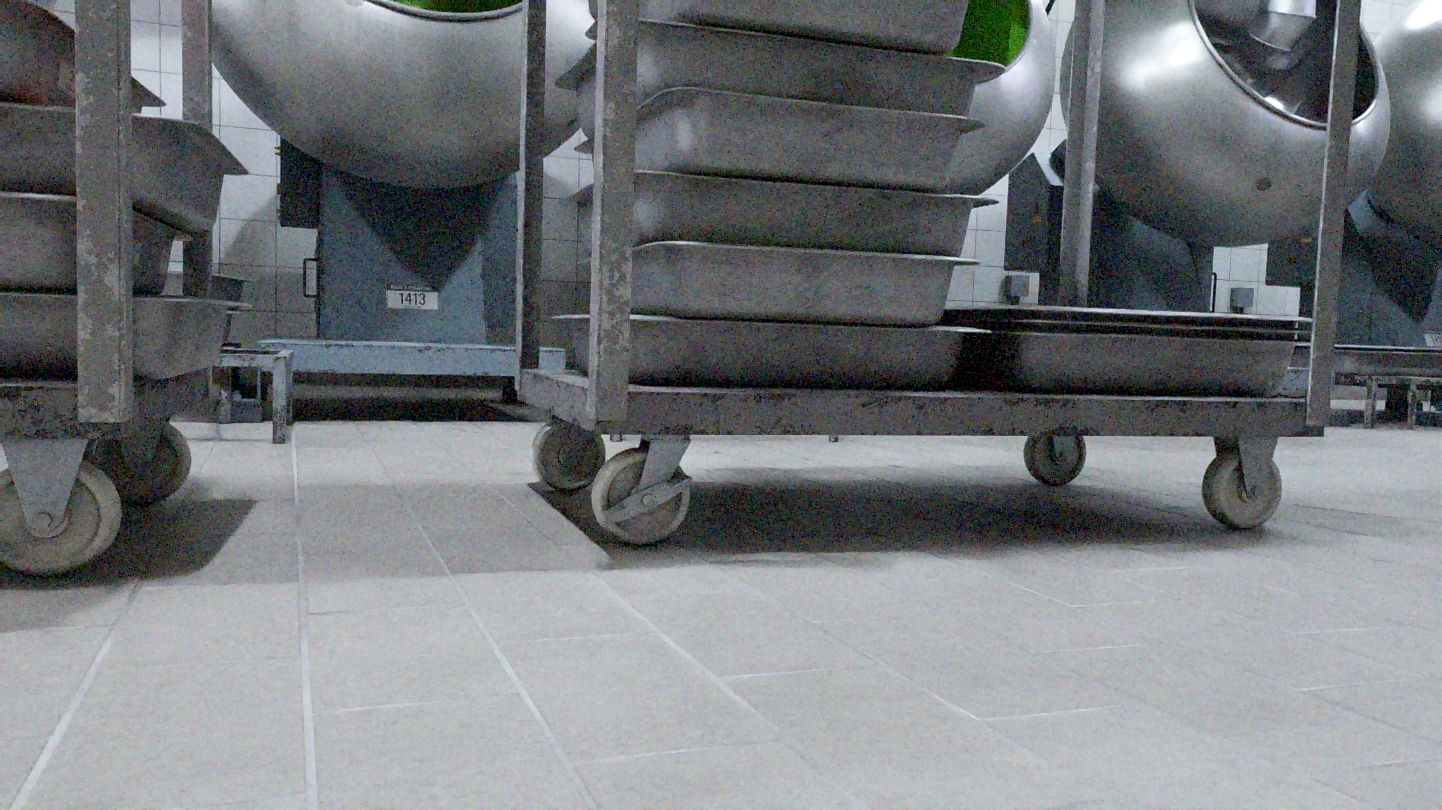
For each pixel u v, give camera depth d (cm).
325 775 68.6
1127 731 81.4
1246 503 173.1
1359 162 386.1
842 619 110.1
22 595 109.5
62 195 113.4
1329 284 167.1
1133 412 158.3
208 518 153.0
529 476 205.4
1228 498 172.0
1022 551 148.9
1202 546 157.8
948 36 151.2
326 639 97.4
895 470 234.2
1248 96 370.8
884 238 158.0
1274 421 166.2
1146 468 255.0
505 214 363.0
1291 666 99.8
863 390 156.9
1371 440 359.8
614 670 91.1
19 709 78.6
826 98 153.5
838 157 148.0
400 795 66.1
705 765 72.0
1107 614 116.1
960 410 149.5
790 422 141.8
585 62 166.3
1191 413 161.4
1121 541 159.4
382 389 445.9
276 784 67.2
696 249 141.8
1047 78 352.3
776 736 78.0
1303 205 383.0
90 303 110.4
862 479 217.5
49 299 118.3
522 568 128.0
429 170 296.8
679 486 142.1
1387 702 90.7
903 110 146.8
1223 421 163.3
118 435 112.2
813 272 147.1
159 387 131.9
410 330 337.4
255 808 63.9
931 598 120.2
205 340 142.9
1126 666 97.6
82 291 110.1
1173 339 171.0
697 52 146.5
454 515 161.5
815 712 82.8
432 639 98.4
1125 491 213.7
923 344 160.7
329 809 64.0
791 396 141.7
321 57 271.2
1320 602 125.6
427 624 103.1
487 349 307.0
